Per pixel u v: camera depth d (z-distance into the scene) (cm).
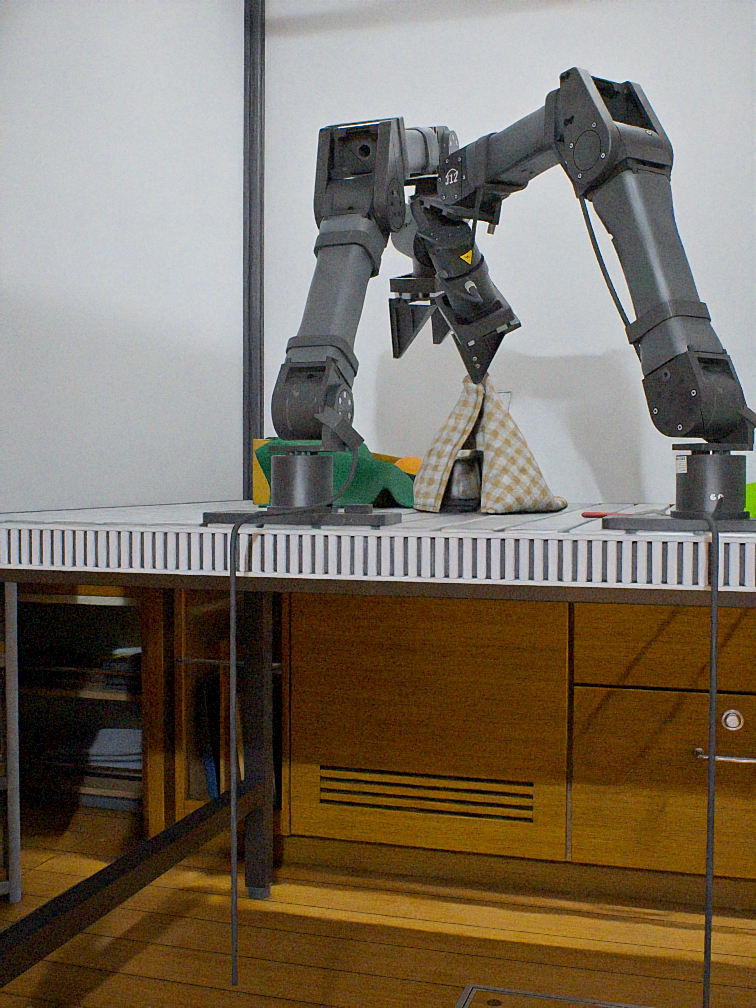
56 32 145.1
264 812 203.2
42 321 143.5
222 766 225.6
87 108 152.8
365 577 101.8
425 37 195.8
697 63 182.7
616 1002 163.3
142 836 239.0
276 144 204.4
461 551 99.6
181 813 225.3
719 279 182.7
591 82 108.3
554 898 204.5
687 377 99.2
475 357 141.8
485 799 206.8
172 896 204.9
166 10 174.0
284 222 204.3
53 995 164.7
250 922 193.1
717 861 194.7
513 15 191.2
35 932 134.3
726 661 193.4
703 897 200.3
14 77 136.6
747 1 180.1
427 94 196.0
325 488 110.2
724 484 97.7
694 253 183.7
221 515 110.5
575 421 190.1
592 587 100.0
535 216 191.1
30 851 228.6
